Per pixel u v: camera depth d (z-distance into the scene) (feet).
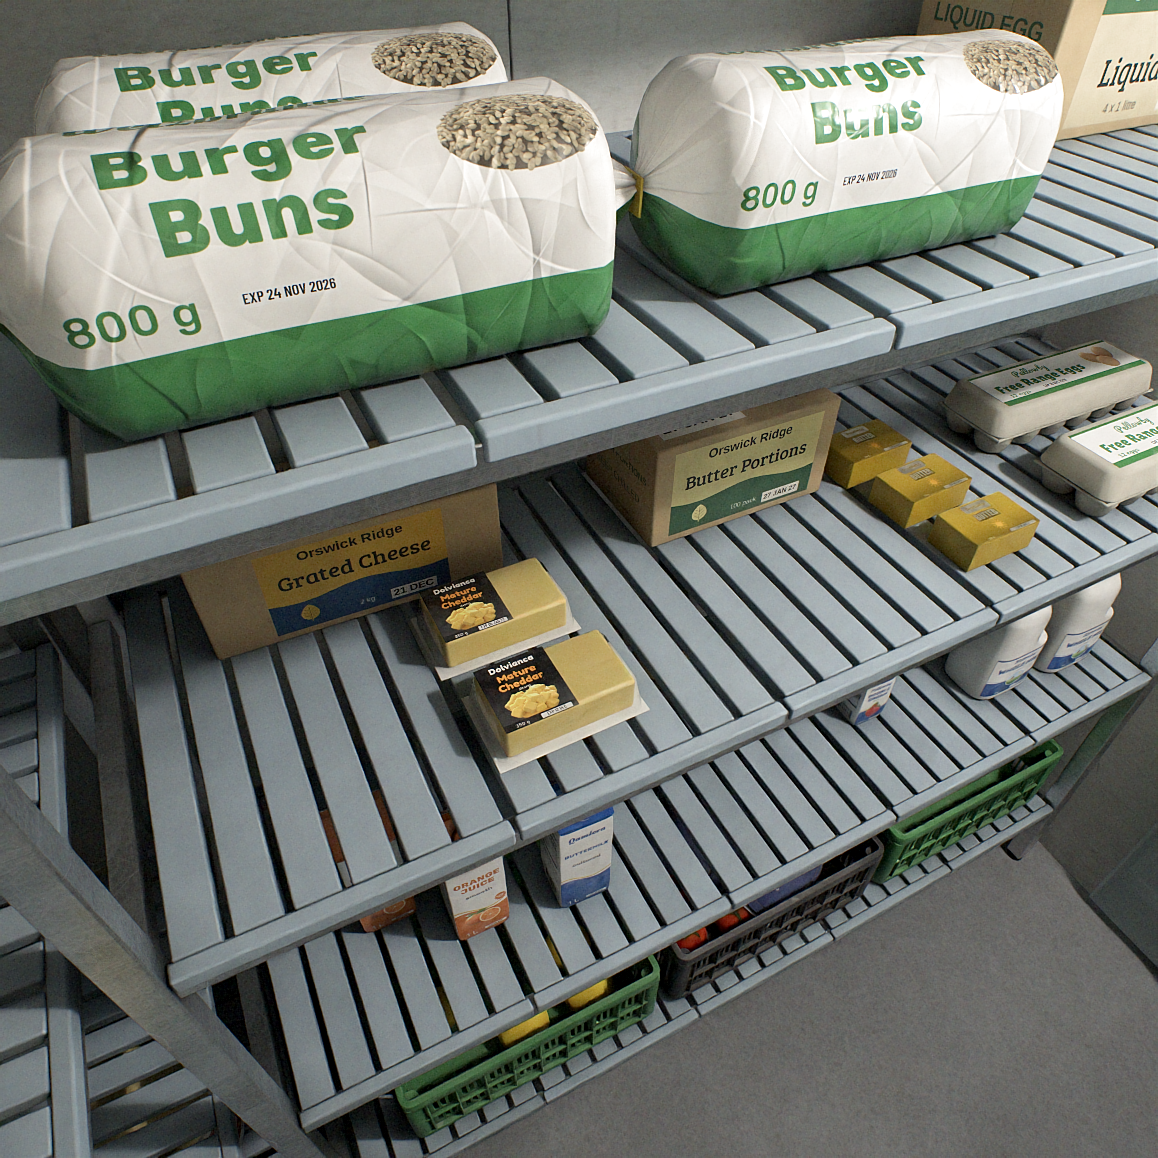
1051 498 3.247
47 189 1.055
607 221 1.367
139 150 1.119
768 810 3.693
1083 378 3.493
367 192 1.189
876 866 4.452
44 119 1.474
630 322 1.613
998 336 1.808
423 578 2.759
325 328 1.272
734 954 4.239
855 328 1.608
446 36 1.719
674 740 2.390
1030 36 2.401
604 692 2.359
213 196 1.121
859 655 2.633
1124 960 5.152
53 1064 1.750
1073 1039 4.812
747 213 1.530
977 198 1.790
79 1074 1.763
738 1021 4.903
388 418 1.354
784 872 3.478
